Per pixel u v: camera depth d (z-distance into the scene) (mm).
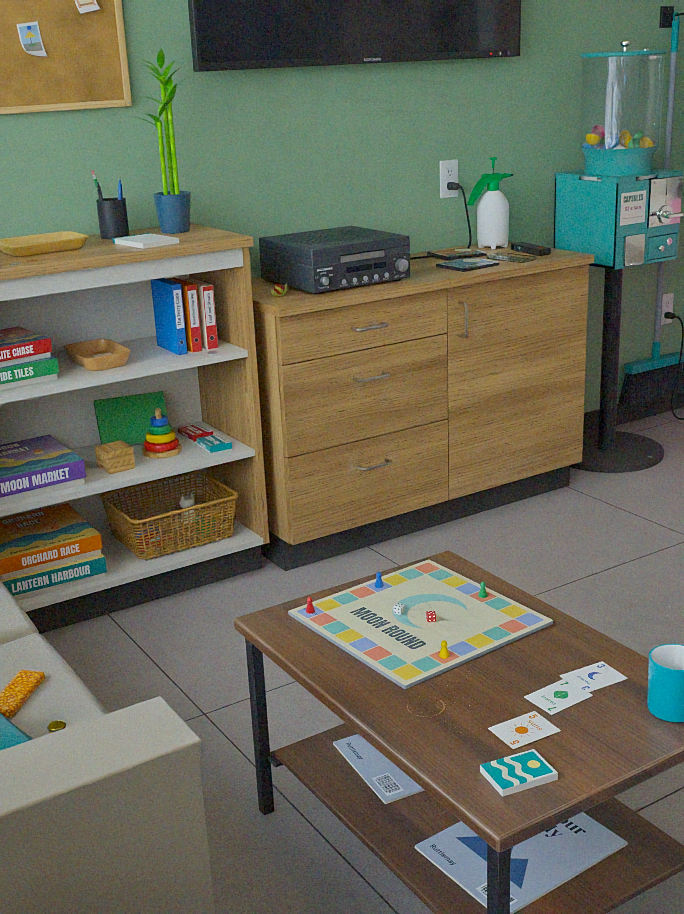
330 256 2989
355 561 3245
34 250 2696
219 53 2976
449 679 1814
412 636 1937
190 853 1417
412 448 3257
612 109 3866
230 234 2894
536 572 3126
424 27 3290
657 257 3674
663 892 1926
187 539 3152
